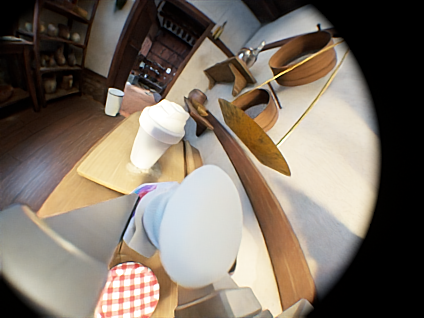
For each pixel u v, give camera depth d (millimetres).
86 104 1267
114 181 208
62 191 148
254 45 591
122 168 242
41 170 507
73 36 568
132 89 2940
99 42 810
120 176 225
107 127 1261
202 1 485
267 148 78
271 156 81
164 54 3277
